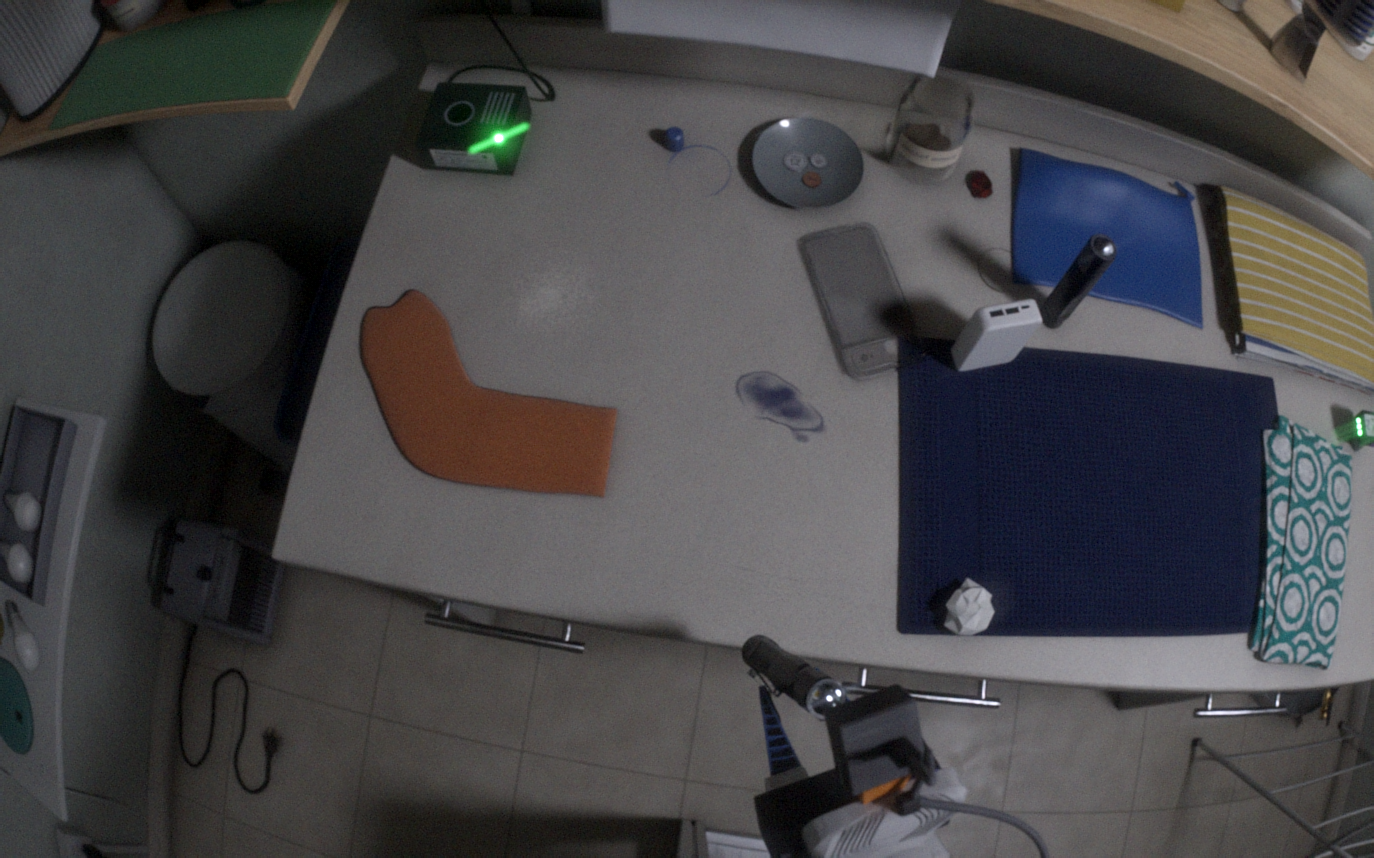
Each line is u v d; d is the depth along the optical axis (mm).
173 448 1558
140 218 1309
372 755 1579
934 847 452
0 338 943
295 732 1589
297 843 1518
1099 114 852
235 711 1599
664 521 794
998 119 906
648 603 772
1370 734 1351
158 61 734
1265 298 824
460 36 914
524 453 804
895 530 789
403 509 799
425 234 887
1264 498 787
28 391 1053
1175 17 487
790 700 1610
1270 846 1439
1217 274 870
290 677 1623
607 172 905
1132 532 780
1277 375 833
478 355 844
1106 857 1487
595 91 940
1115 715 1580
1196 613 754
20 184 899
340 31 960
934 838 461
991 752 1569
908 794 428
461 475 802
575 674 1629
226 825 1522
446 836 1533
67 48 705
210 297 1345
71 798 1122
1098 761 1553
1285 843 1433
